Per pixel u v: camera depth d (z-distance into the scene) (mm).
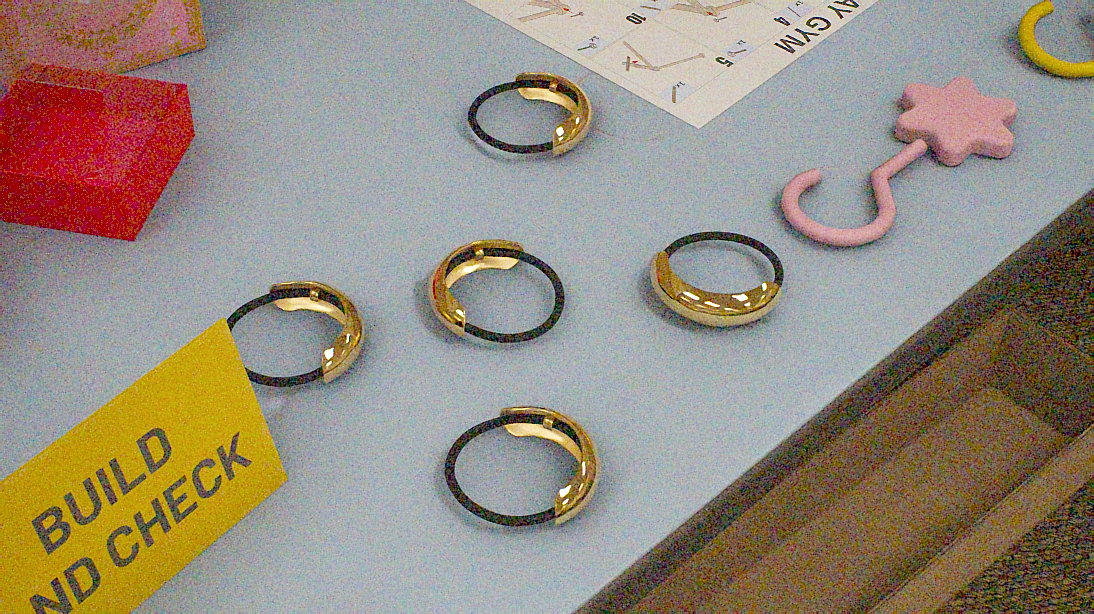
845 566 1541
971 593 1527
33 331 708
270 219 764
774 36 878
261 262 742
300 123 816
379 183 784
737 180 792
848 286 740
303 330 712
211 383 611
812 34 880
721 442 671
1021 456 1643
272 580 617
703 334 716
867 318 725
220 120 816
